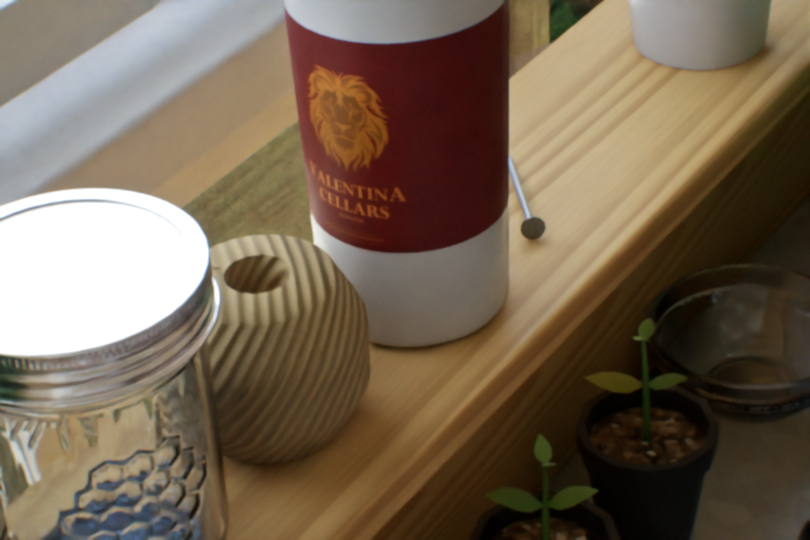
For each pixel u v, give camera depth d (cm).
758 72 94.4
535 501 86.2
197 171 94.1
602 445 93.8
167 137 86.0
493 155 75.3
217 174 95.4
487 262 77.7
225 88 88.4
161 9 91.8
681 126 90.9
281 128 98.7
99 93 85.9
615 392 95.9
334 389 71.6
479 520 89.1
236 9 91.3
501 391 77.8
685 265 107.5
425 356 78.3
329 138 74.1
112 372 59.9
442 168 73.9
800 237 116.4
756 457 101.2
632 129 91.0
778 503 98.3
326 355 70.8
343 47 71.2
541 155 89.6
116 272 62.5
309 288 71.3
